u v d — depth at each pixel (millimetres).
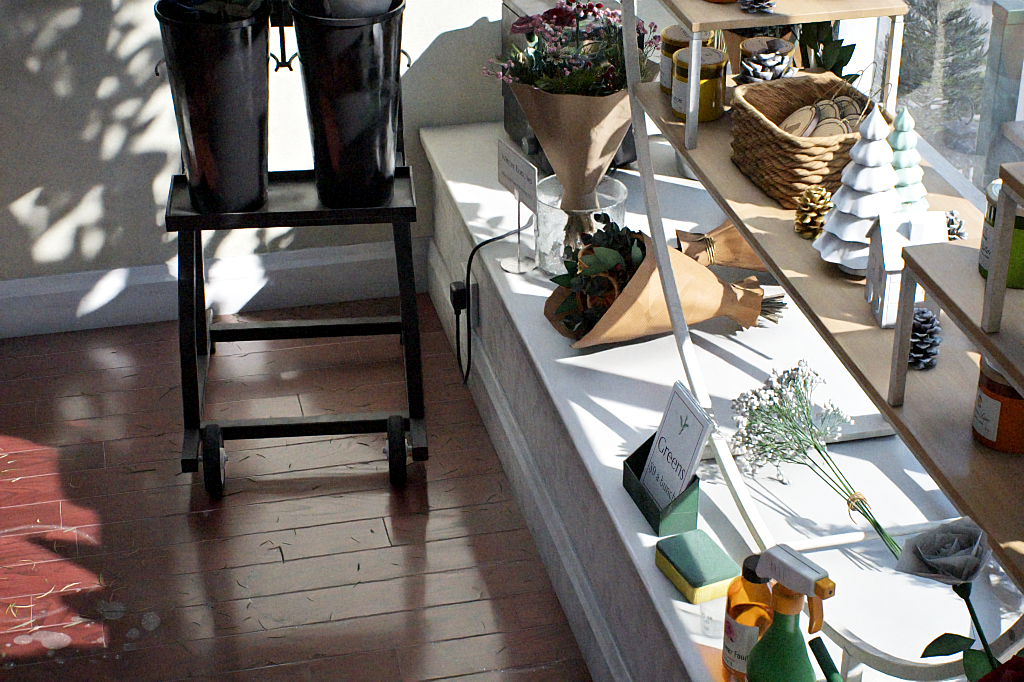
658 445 2349
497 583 2767
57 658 2617
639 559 2254
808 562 1867
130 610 2712
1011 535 1626
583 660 2612
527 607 2717
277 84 3323
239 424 3021
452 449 3087
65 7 3173
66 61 3217
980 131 3220
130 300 3438
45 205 3330
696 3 2335
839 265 2069
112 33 3213
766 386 2352
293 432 3029
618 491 2382
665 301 2515
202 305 3174
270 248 3468
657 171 3245
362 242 3506
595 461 2443
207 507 2941
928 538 1306
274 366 3325
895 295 1931
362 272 3519
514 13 3219
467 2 3332
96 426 3151
